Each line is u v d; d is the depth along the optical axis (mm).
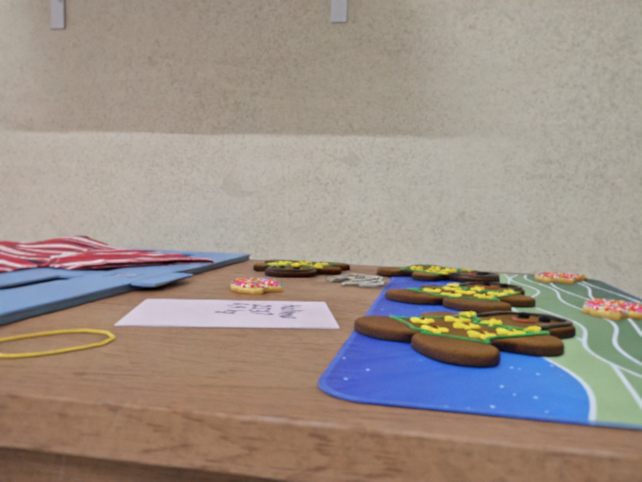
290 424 222
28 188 920
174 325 378
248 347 330
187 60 859
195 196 869
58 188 910
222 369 285
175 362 295
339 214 831
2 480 288
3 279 507
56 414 240
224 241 865
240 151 852
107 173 893
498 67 780
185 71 861
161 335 352
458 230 801
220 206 863
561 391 264
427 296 484
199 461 230
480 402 245
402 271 680
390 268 693
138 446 234
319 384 262
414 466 214
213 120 857
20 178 921
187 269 630
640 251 760
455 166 797
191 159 867
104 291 475
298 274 644
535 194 780
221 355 311
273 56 835
